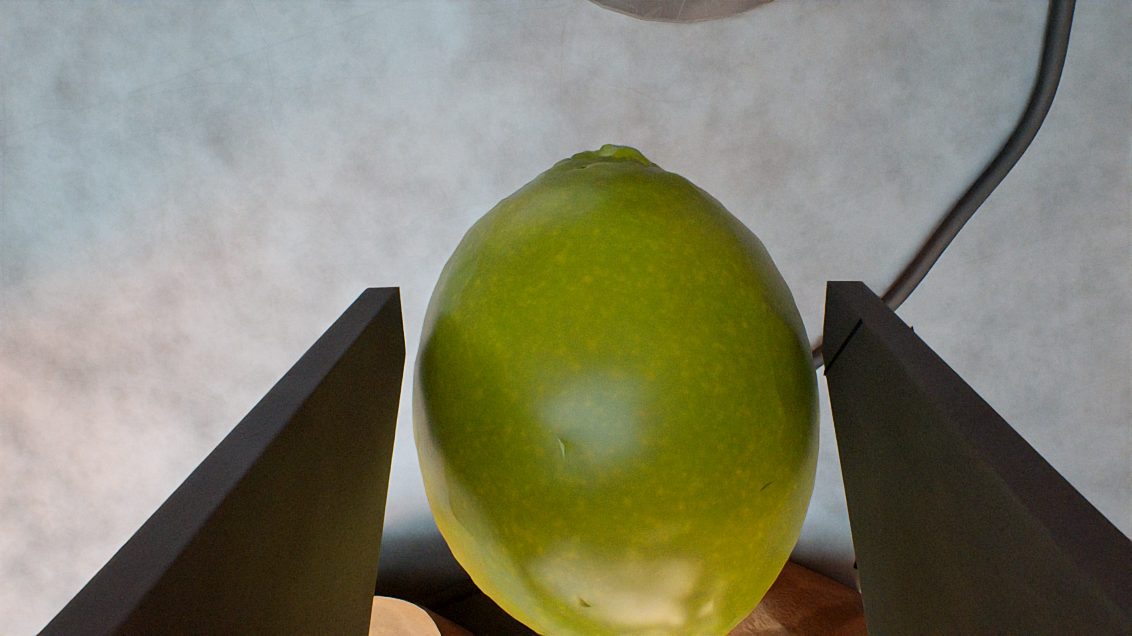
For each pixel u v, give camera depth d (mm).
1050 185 192
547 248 95
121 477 217
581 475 88
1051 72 183
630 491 87
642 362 88
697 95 190
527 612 98
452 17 189
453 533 102
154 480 217
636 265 92
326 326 206
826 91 189
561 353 89
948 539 69
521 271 95
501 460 91
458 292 102
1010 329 200
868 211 195
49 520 221
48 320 208
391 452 105
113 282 206
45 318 208
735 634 189
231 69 193
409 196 198
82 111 197
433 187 197
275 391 78
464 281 102
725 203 196
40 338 210
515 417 90
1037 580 55
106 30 192
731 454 89
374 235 201
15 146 199
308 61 192
